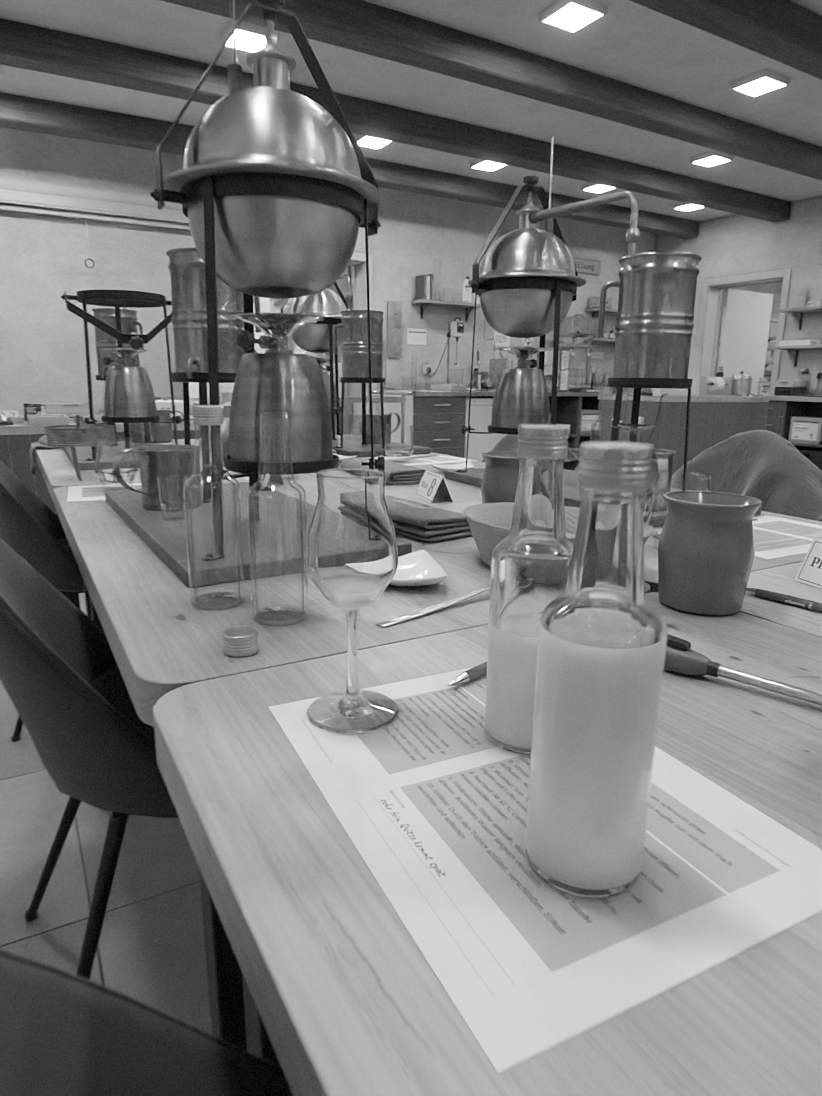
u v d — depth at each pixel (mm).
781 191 6121
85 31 3434
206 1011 1084
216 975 652
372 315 2086
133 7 3209
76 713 825
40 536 1807
